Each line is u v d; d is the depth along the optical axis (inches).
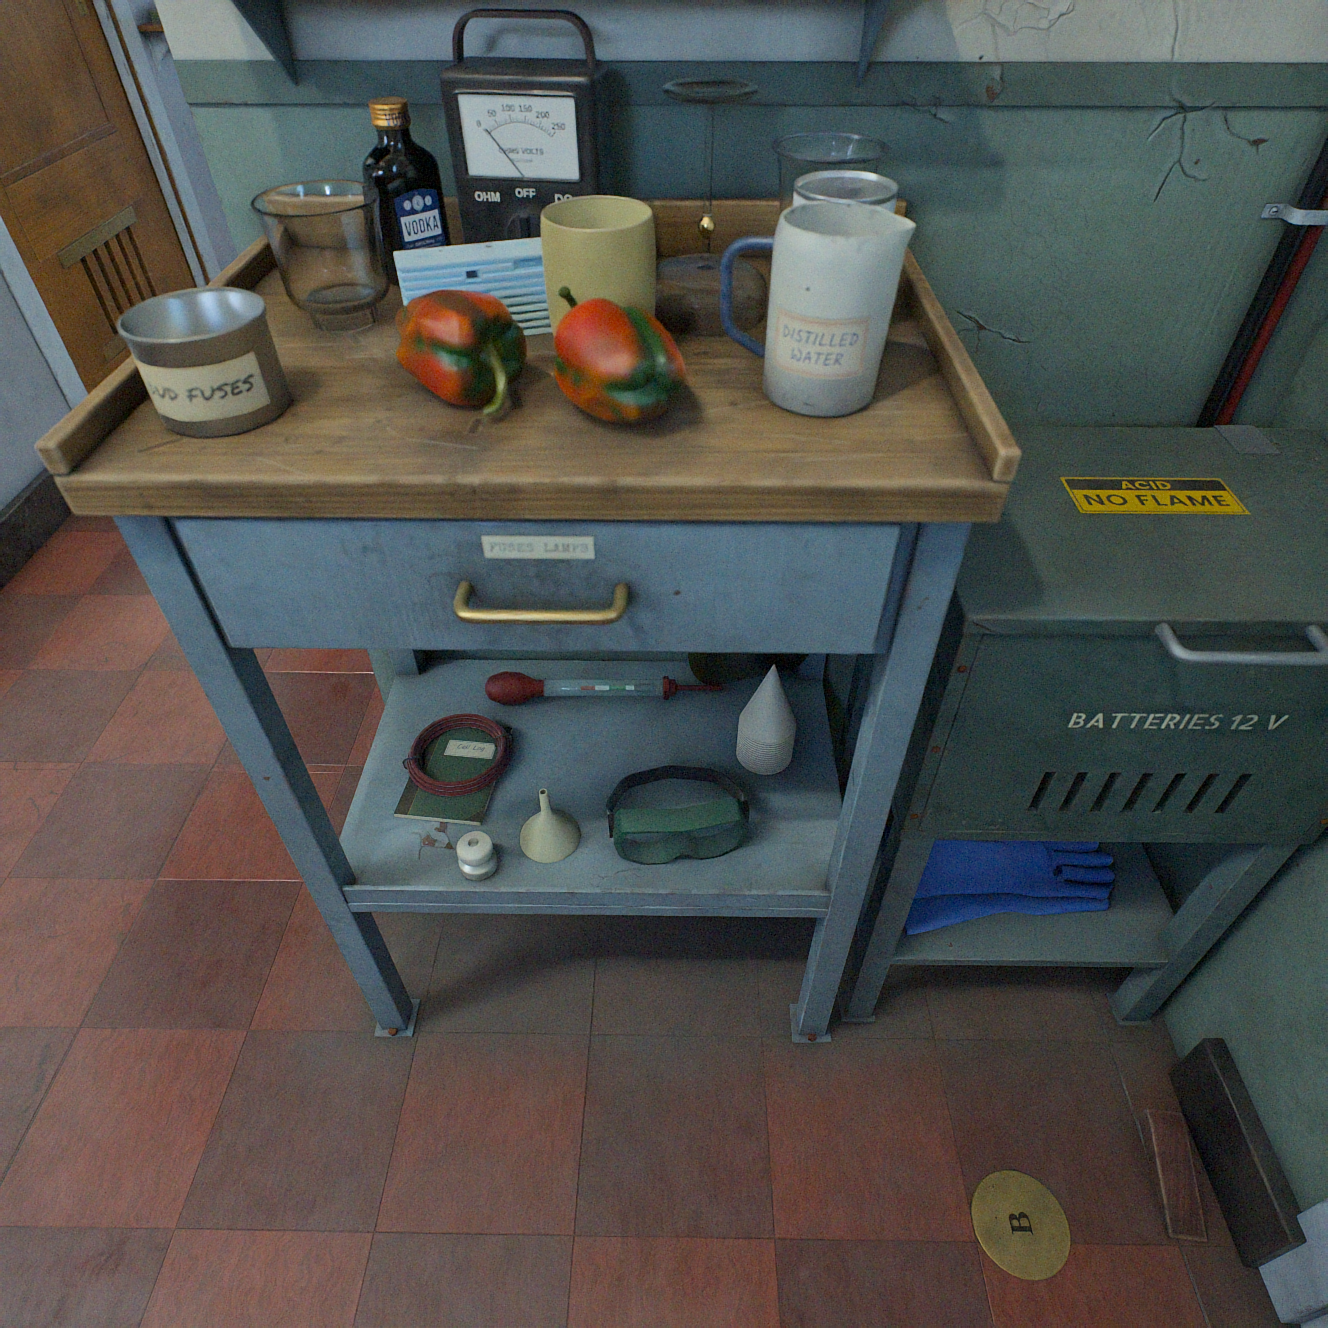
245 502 22.04
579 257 23.36
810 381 22.99
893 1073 43.88
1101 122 30.27
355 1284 37.46
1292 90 29.41
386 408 24.16
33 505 75.63
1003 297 34.44
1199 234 32.73
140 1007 46.37
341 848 36.13
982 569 27.90
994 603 26.65
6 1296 37.15
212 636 26.30
